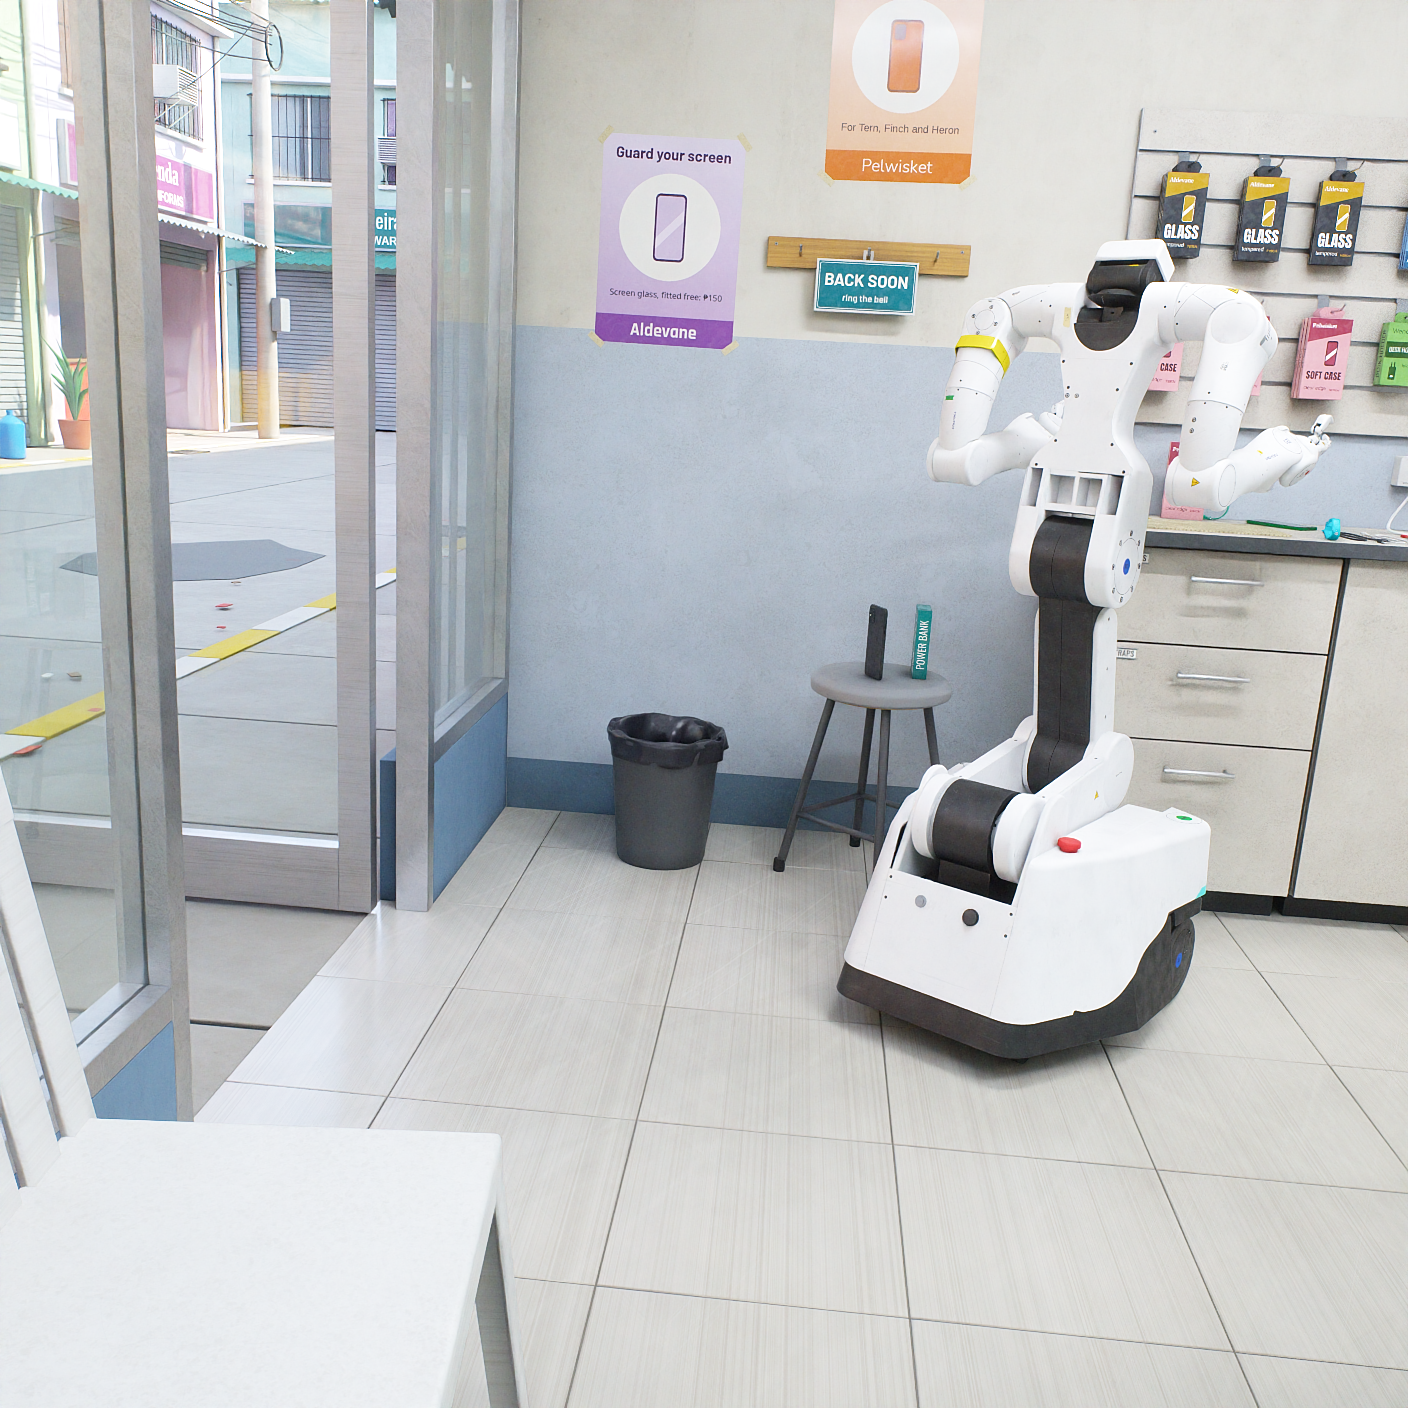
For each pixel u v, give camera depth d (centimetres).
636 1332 165.1
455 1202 115.9
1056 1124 217.8
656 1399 154.4
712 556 340.8
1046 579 246.2
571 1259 178.0
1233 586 290.4
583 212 324.4
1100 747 255.8
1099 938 233.1
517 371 334.5
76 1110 123.5
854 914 300.3
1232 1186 203.1
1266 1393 160.7
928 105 312.3
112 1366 95.1
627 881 312.5
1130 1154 210.2
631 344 330.6
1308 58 303.2
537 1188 193.1
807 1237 185.3
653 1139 207.2
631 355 331.2
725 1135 209.4
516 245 326.1
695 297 326.6
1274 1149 213.9
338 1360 96.9
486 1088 219.3
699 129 317.8
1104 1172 204.9
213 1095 212.7
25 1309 100.3
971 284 320.5
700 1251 181.1
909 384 327.0
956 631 339.8
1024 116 311.1
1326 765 297.5
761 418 331.9
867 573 338.4
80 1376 94.0
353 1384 94.7
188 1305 101.6
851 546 337.2
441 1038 234.8
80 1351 96.4
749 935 285.8
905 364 326.0
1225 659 294.1
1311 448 256.0
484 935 278.5
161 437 155.9
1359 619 289.7
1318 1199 200.9
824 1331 167.1
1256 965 284.7
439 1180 118.9
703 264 324.7
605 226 324.7
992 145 313.1
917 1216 191.4
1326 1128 221.0
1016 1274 179.9
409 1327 100.6
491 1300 132.0
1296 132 305.2
